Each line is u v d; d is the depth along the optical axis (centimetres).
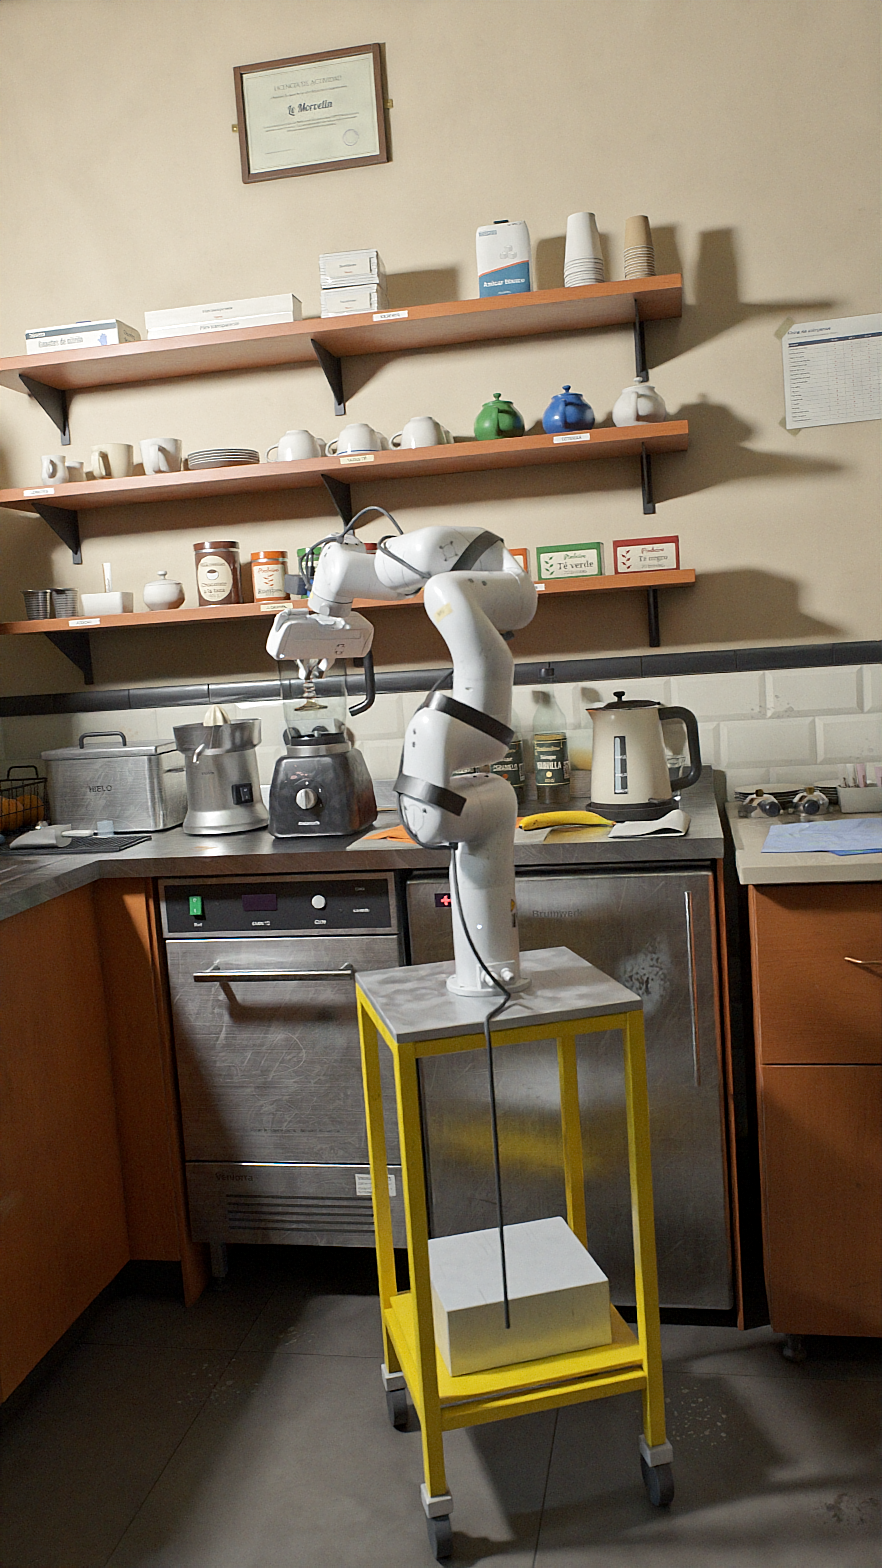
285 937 228.3
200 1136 236.0
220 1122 234.8
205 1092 234.7
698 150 252.7
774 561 259.0
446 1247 190.7
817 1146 198.6
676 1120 215.8
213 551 264.2
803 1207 200.1
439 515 271.4
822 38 245.9
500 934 176.0
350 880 223.8
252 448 277.8
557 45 255.6
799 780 263.0
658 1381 174.8
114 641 289.4
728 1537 169.3
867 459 253.2
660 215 255.5
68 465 276.5
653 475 261.7
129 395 281.9
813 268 251.0
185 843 241.9
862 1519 170.9
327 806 235.9
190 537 283.0
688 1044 213.9
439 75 260.8
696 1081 209.9
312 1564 169.6
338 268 250.6
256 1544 174.2
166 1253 238.3
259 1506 182.0
